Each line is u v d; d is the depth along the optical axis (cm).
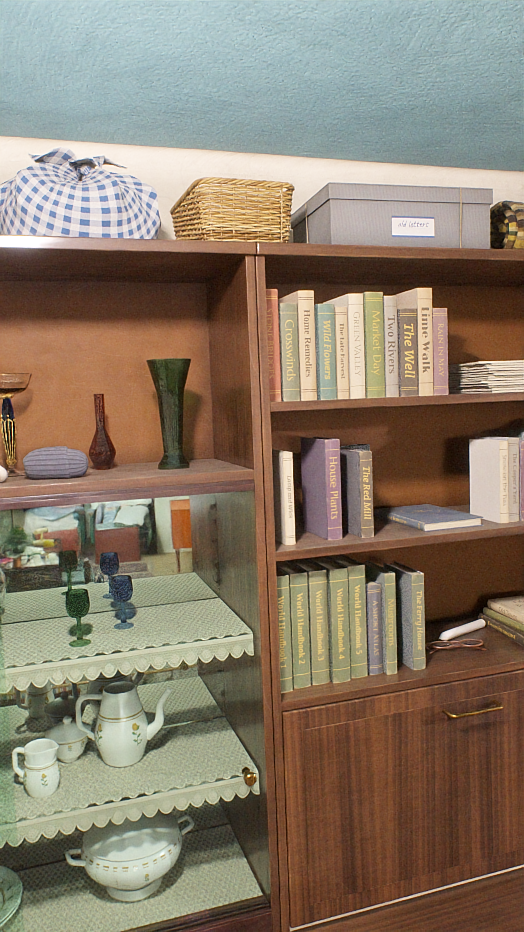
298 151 156.4
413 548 177.2
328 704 139.9
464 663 152.9
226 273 140.5
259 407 130.6
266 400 130.9
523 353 182.6
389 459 173.4
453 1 98.4
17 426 147.0
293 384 138.0
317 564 149.0
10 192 123.1
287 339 136.9
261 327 129.6
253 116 135.9
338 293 166.1
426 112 137.3
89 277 143.8
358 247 132.8
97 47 107.3
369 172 168.4
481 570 183.8
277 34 105.5
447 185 175.4
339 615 144.1
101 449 152.5
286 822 139.0
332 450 141.7
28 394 147.2
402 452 174.3
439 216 141.2
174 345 155.5
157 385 155.0
